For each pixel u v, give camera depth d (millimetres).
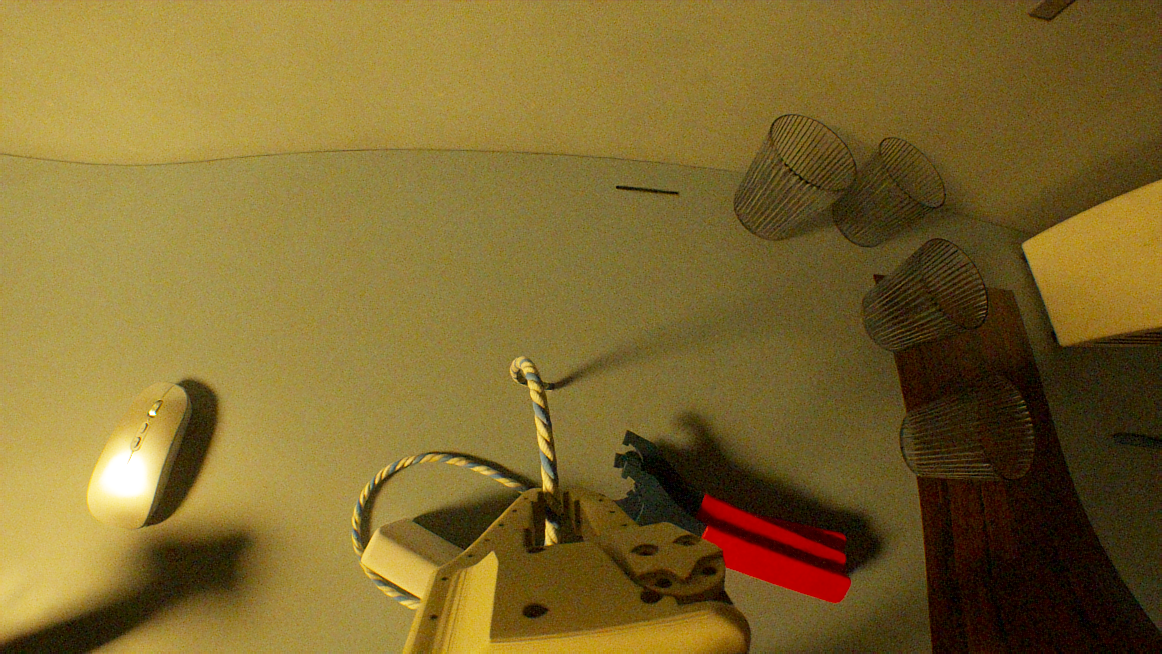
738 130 384
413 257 338
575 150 409
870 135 378
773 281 385
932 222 464
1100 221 382
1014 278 466
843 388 358
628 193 394
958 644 285
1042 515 344
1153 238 347
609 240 372
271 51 257
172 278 294
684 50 300
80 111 278
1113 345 432
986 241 479
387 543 209
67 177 309
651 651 61
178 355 275
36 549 216
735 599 283
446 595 78
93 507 219
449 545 251
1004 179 417
